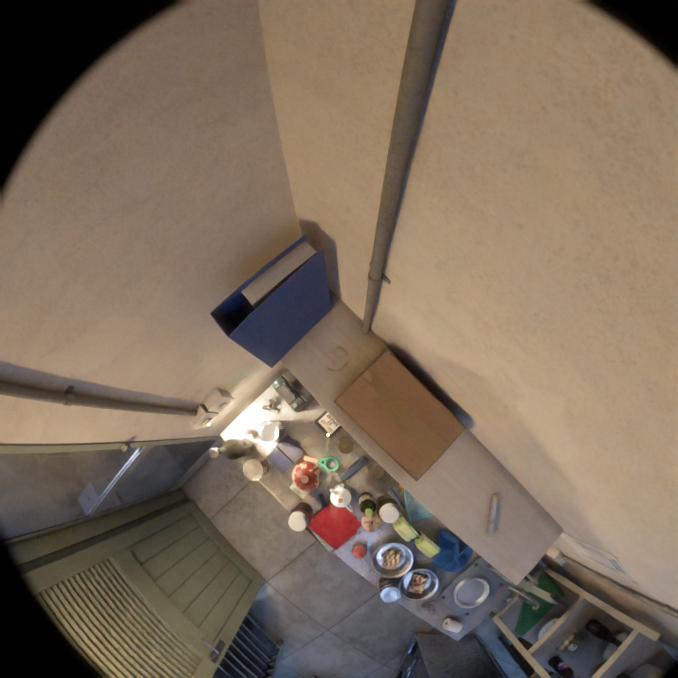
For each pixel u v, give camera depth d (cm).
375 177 30.6
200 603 112.1
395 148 21.9
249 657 134.7
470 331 41.4
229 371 92.2
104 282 30.9
